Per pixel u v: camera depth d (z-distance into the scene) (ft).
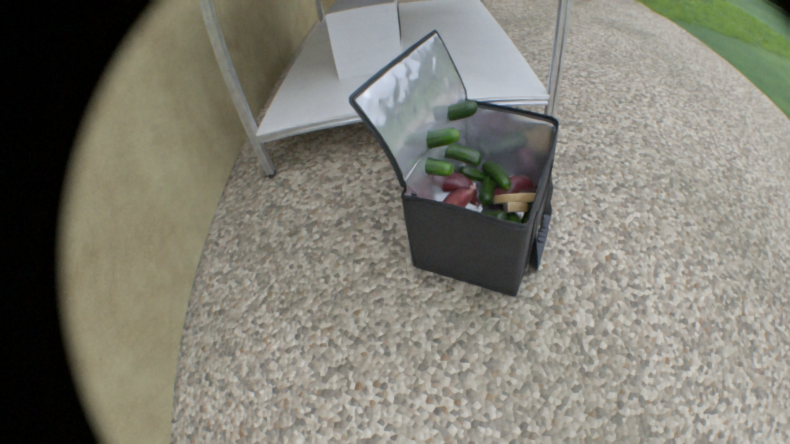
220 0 3.405
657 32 8.208
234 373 2.812
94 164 1.736
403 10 6.220
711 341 2.928
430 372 2.888
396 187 4.089
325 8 8.937
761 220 3.842
